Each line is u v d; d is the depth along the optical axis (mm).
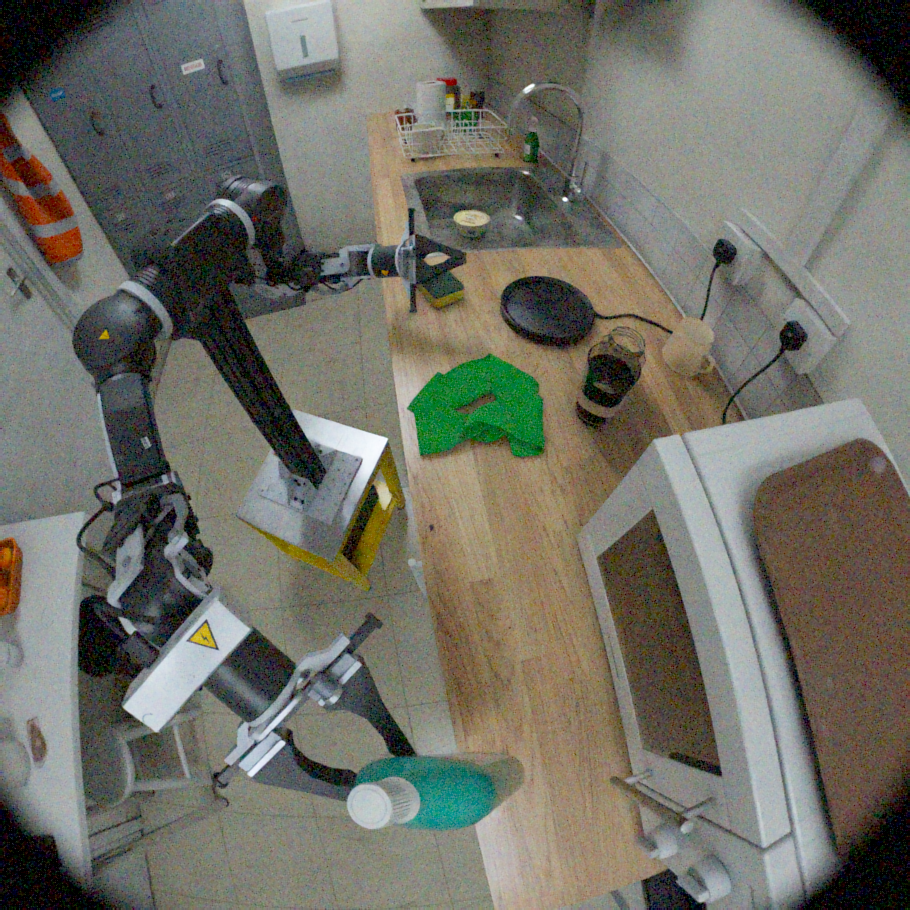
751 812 163
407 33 1188
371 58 1273
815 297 405
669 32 446
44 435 1029
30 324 945
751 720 193
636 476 341
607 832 338
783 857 135
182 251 389
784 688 199
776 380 536
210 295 467
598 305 765
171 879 746
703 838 209
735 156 465
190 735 1067
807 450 295
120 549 214
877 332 324
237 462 1627
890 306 294
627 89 649
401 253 601
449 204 1172
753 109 381
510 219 1224
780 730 184
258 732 190
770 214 447
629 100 663
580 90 828
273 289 720
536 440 595
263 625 1304
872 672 187
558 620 487
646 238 810
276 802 977
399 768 195
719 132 472
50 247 907
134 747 891
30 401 959
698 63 430
